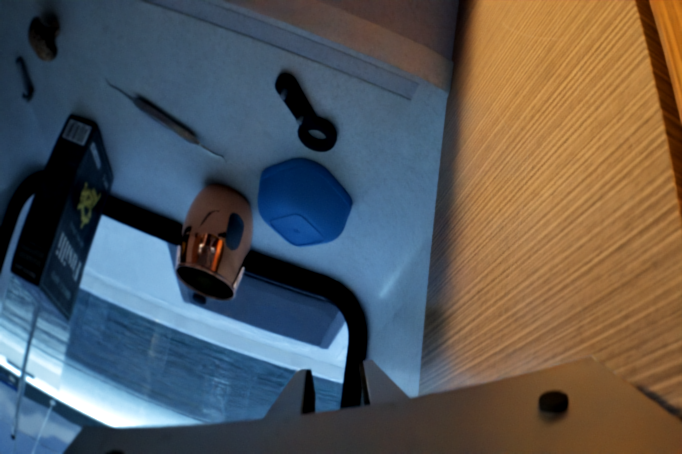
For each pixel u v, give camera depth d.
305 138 0.431
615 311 0.142
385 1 0.405
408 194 0.491
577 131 0.189
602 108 0.175
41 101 0.377
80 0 0.283
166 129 0.431
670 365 0.116
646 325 0.128
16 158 0.418
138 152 0.462
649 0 0.163
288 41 0.349
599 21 0.191
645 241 0.137
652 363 0.122
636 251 0.140
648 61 0.155
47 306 0.374
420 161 0.453
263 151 0.461
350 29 0.360
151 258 1.046
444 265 0.295
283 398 0.142
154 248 0.996
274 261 0.653
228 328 1.429
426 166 0.453
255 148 0.457
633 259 0.140
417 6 0.422
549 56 0.229
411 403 0.096
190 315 1.379
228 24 0.331
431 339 0.285
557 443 0.078
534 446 0.078
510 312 0.203
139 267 1.105
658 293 0.127
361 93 0.396
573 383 0.099
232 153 0.464
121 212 0.545
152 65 0.358
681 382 0.111
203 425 0.083
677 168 0.135
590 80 0.188
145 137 0.441
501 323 0.208
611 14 0.184
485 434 0.083
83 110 0.398
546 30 0.240
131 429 0.077
